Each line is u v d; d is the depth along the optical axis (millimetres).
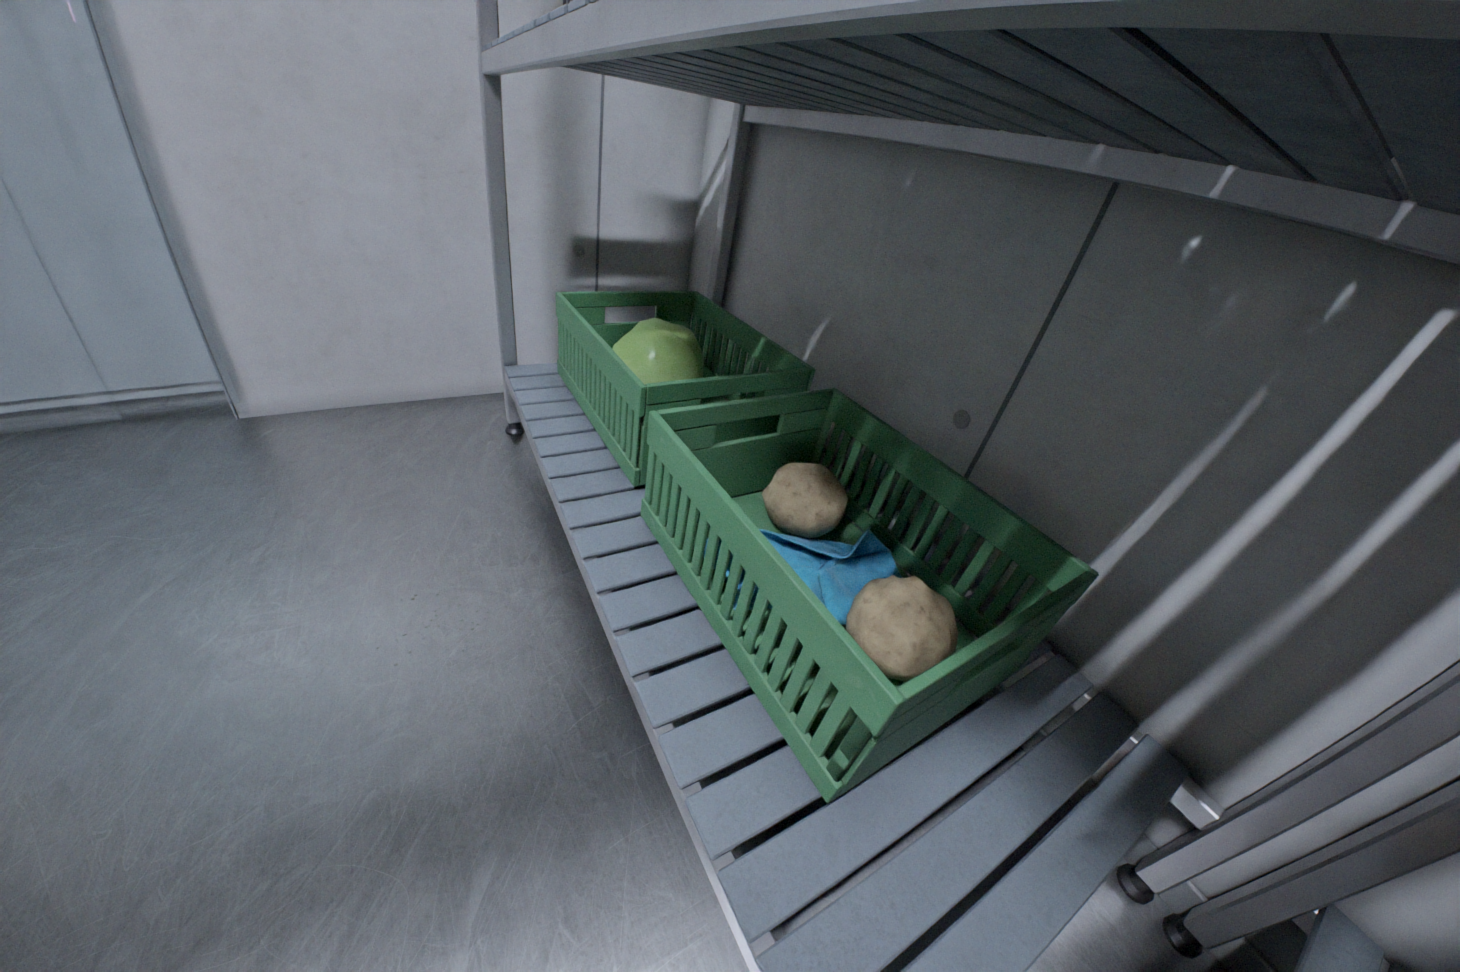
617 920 451
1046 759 474
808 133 830
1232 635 447
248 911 402
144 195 794
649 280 1252
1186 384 451
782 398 664
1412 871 326
